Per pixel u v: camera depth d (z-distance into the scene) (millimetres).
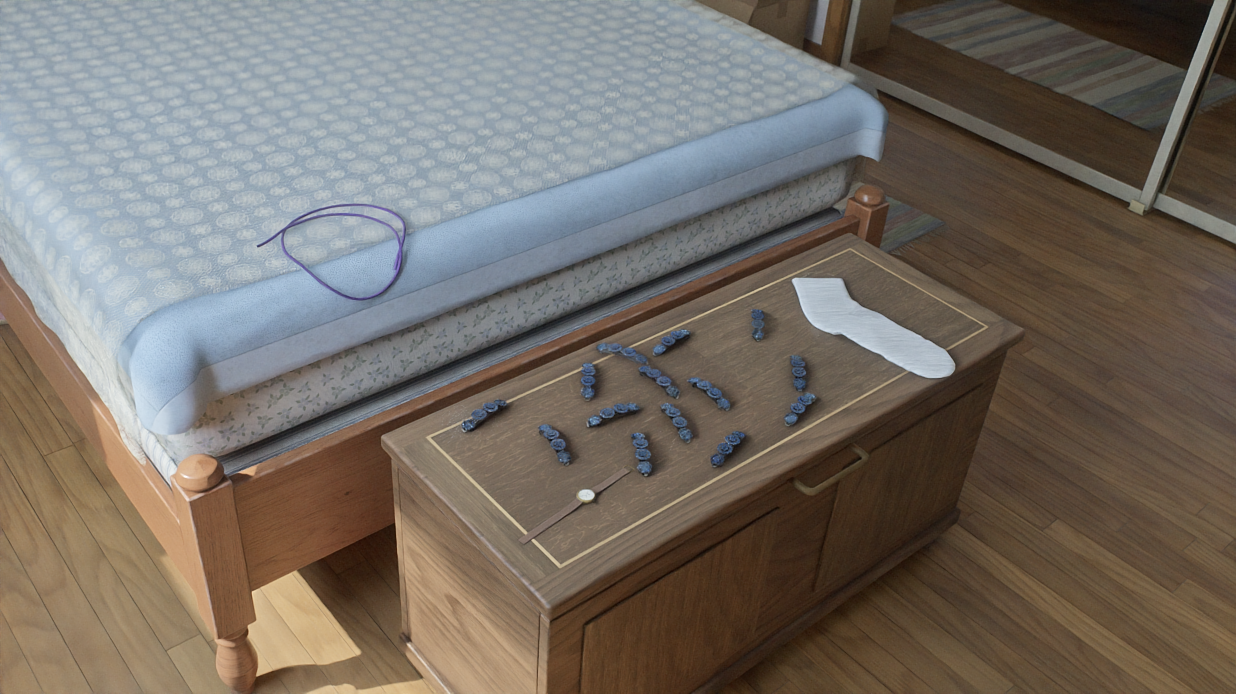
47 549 1916
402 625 1709
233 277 1467
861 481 1679
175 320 1392
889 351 1698
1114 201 3218
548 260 1724
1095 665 1867
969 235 3003
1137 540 2112
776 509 1544
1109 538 2111
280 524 1585
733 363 1662
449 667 1614
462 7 2301
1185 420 2418
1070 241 3014
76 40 2045
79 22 2101
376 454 1641
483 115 1905
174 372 1372
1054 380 2502
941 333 1762
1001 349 1755
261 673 1745
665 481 1448
